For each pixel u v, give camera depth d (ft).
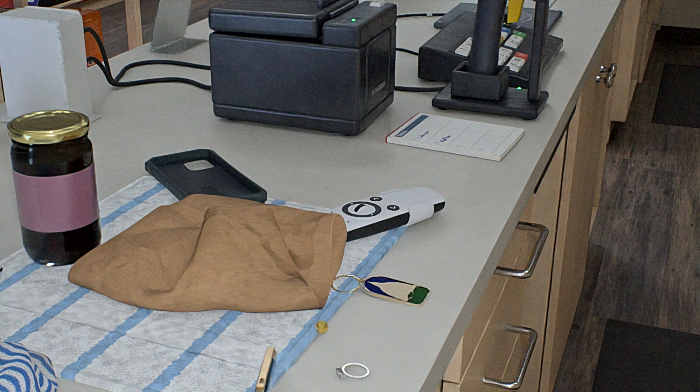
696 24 17.694
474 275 2.618
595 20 5.708
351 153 3.509
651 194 10.998
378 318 2.394
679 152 12.336
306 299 2.352
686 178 11.482
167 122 3.818
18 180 2.514
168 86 4.294
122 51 16.875
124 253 2.474
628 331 8.069
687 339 7.960
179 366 2.157
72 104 3.719
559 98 4.194
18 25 3.626
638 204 10.719
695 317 8.374
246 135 3.682
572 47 5.071
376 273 2.622
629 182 11.338
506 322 3.900
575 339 8.006
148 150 3.513
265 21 3.586
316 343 2.281
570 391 7.298
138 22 12.938
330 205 3.057
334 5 3.703
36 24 3.595
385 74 3.849
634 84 13.902
